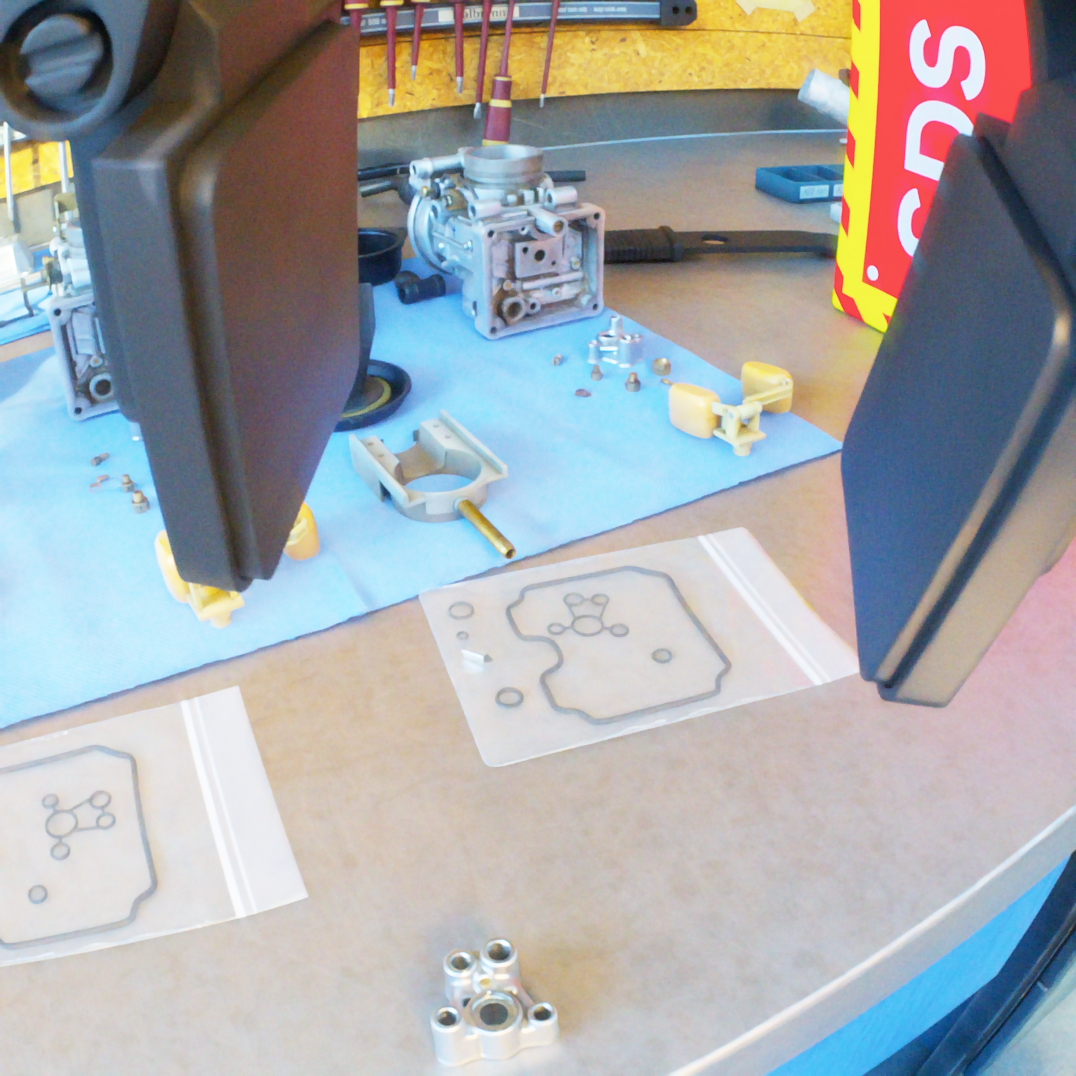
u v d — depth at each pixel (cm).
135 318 5.7
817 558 37.3
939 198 7.2
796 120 112.6
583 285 57.0
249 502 7.0
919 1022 48.2
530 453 44.2
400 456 43.7
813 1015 22.3
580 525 39.4
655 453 44.1
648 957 23.2
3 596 35.4
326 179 7.2
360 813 27.2
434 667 32.5
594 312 57.1
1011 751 28.4
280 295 6.8
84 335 46.6
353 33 6.9
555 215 51.3
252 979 22.4
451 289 62.3
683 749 29.2
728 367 52.0
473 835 26.6
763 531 38.9
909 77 47.1
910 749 28.8
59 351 45.2
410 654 33.0
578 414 47.3
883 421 8.2
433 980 22.7
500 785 28.2
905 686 7.3
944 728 29.5
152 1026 20.9
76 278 44.2
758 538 38.5
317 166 6.9
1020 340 5.5
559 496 41.2
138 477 43.0
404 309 59.5
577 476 42.4
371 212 79.2
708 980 22.5
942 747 28.8
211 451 6.5
